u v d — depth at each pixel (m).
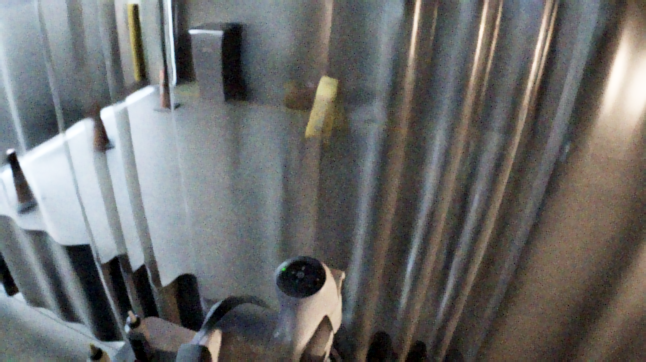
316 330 0.566
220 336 0.558
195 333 1.317
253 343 0.555
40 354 1.929
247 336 0.560
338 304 0.667
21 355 1.902
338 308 0.664
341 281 0.721
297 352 0.542
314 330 0.565
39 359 1.902
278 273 0.581
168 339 1.285
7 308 2.151
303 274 0.576
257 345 0.553
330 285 0.584
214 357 0.537
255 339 0.557
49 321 2.123
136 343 1.123
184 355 0.500
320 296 0.562
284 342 0.548
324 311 0.587
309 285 0.562
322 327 0.573
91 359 0.995
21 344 1.960
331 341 0.603
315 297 0.557
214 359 0.538
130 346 1.244
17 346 1.944
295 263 0.589
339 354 0.746
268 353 0.547
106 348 2.030
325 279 0.574
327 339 0.570
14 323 2.069
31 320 2.108
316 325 0.570
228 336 0.563
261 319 0.577
